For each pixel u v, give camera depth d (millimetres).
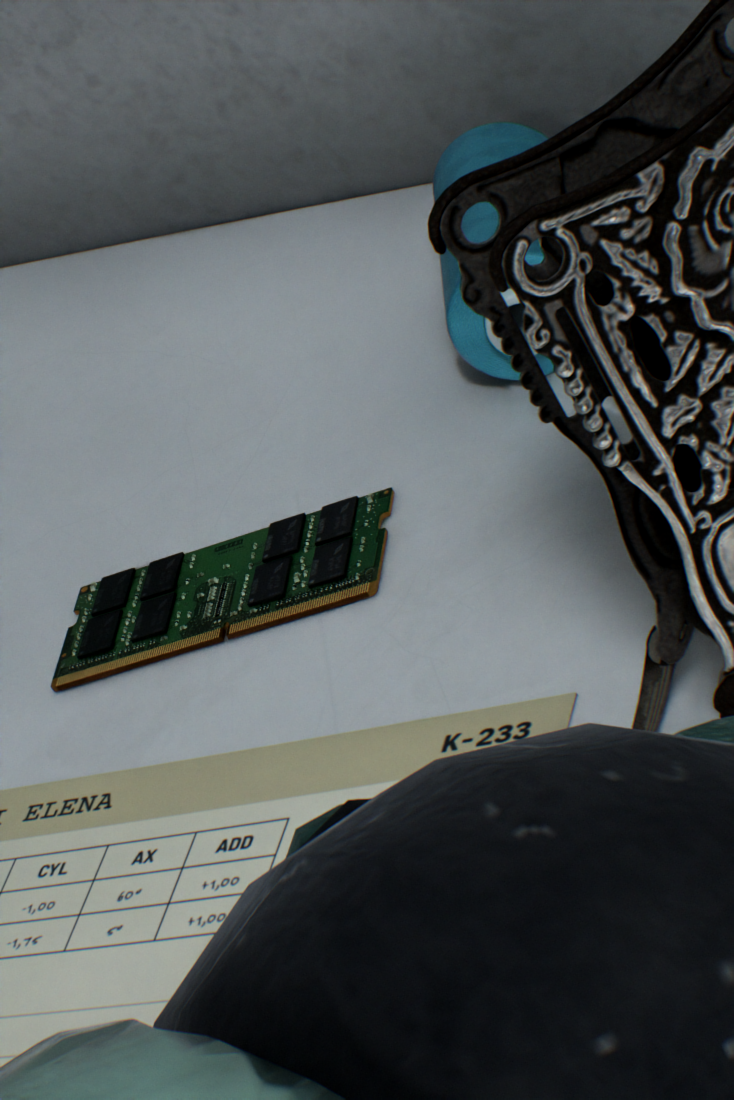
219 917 414
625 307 339
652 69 350
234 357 558
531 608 436
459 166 511
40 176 632
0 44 606
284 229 594
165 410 556
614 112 350
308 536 486
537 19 532
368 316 542
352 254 568
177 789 447
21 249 654
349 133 578
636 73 531
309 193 597
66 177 628
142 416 559
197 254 607
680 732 93
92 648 492
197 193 613
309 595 470
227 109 589
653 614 418
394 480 489
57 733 481
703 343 345
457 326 483
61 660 496
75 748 474
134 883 432
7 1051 414
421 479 484
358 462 500
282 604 473
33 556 536
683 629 387
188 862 429
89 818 453
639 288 338
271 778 436
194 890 423
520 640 431
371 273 556
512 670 426
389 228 568
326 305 555
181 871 428
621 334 340
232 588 485
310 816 422
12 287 646
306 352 544
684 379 347
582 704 410
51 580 525
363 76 564
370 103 569
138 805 449
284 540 487
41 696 493
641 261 336
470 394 498
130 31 585
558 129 551
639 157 333
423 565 462
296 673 457
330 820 91
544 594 437
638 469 349
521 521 457
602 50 530
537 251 475
